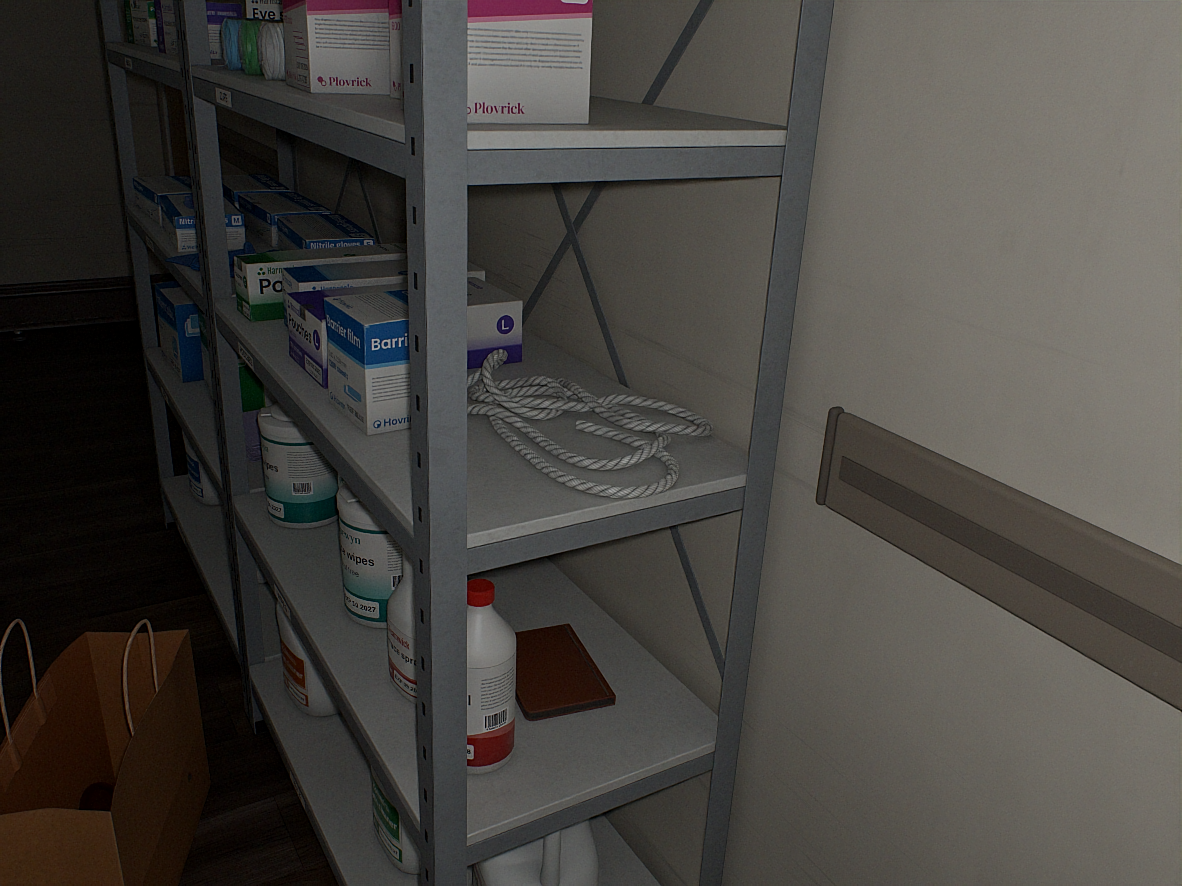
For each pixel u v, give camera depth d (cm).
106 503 266.4
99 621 215.4
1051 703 81.8
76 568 235.1
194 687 162.5
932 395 87.4
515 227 150.4
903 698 96.2
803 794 111.9
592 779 109.5
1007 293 79.4
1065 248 74.5
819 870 111.6
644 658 131.2
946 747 92.4
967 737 90.1
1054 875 84.3
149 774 140.5
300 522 158.5
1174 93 66.1
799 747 111.2
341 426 109.9
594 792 108.5
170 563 239.4
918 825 97.2
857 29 88.2
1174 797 73.9
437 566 87.2
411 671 118.0
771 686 113.8
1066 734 81.1
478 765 108.3
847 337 95.1
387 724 116.3
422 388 81.3
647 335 124.4
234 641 189.0
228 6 163.3
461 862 101.4
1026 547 79.7
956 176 81.7
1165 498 70.9
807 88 89.8
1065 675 80.3
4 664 199.8
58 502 265.6
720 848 123.9
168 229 193.7
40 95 381.0
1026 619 80.8
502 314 130.0
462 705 94.2
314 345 120.9
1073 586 76.3
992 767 88.2
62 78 382.7
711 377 114.4
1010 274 78.9
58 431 309.4
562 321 142.5
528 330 152.0
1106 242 71.7
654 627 133.9
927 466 87.1
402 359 106.9
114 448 299.7
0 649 132.1
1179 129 66.2
